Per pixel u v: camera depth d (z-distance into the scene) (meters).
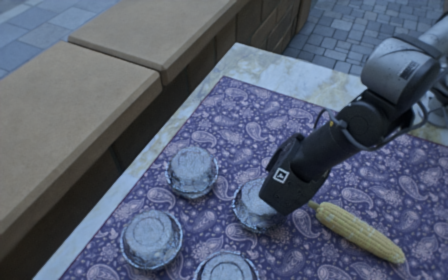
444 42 0.401
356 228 0.608
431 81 0.365
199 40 0.997
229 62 1.031
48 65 0.872
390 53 0.374
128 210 0.681
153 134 1.014
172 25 1.011
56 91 0.800
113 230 0.650
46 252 0.742
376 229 0.653
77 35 0.973
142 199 0.698
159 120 1.018
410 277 0.590
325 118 0.864
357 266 0.604
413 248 0.627
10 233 0.582
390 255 0.587
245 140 0.811
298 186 0.533
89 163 0.719
